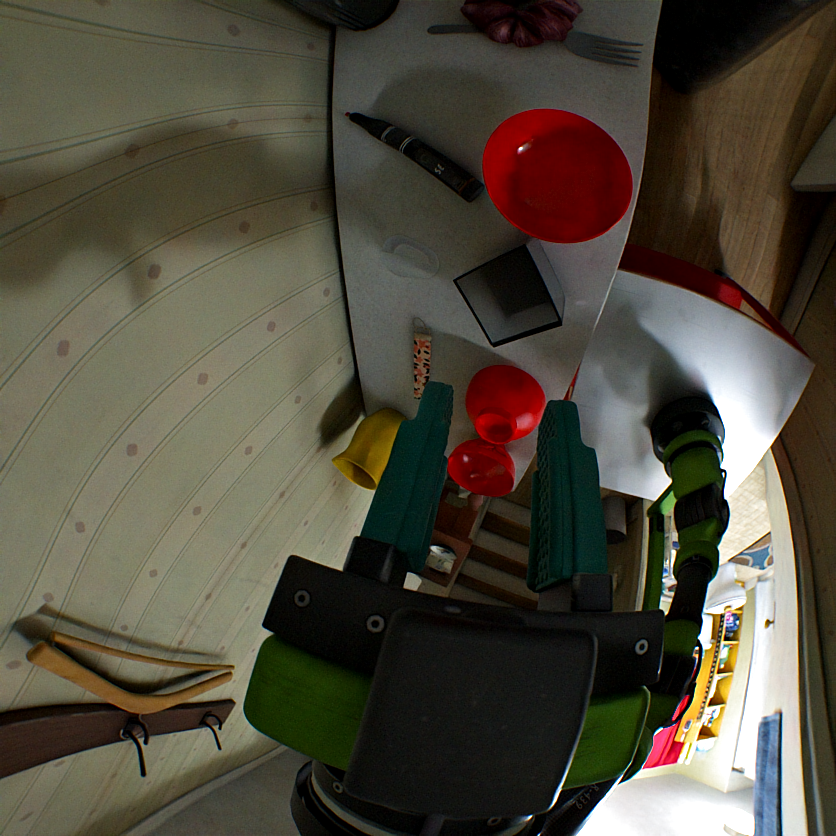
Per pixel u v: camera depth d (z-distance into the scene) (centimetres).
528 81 10.9
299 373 39.4
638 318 37.5
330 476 58.2
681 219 50.8
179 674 22.8
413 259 31.3
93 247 7.3
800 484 29.8
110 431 15.2
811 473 25.3
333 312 41.1
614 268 22.3
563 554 6.7
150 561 21.0
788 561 32.1
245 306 26.4
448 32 7.1
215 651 32.7
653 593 40.6
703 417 37.3
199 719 22.6
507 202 19.4
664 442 45.2
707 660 108.0
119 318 13.2
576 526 7.1
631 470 59.6
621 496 151.0
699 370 36.3
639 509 139.3
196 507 27.8
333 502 63.1
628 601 109.6
